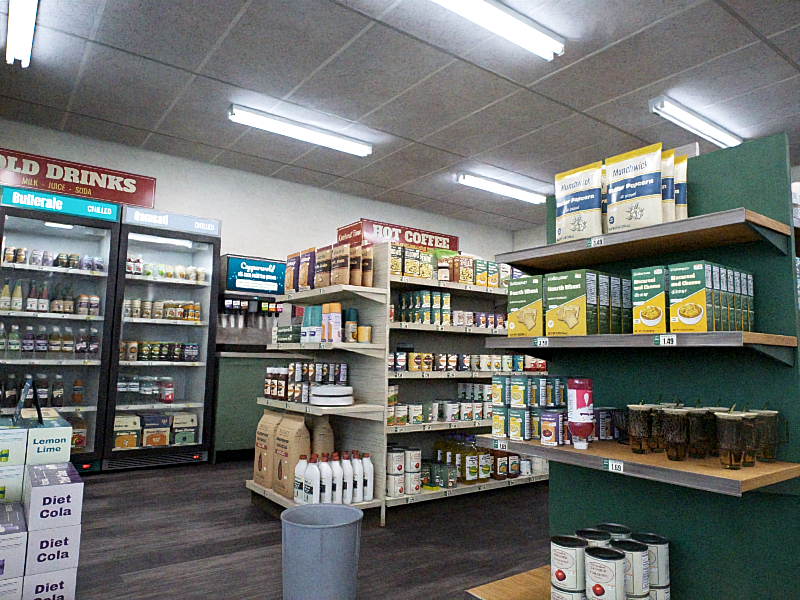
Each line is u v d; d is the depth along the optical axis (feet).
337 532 5.643
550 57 10.633
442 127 14.578
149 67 11.812
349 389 9.551
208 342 14.826
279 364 15.993
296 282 11.206
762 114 13.472
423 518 10.071
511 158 16.714
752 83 12.001
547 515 10.422
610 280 5.696
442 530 9.384
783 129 14.302
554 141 15.363
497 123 14.269
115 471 13.587
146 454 13.704
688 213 5.717
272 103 13.382
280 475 9.867
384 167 17.711
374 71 11.800
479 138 15.254
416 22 10.056
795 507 4.766
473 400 12.099
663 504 5.679
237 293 15.741
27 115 14.325
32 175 14.782
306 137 14.813
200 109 13.784
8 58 11.021
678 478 4.362
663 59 11.122
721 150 5.504
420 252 11.248
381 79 12.133
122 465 13.470
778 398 4.934
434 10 9.700
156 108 13.774
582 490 6.450
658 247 5.563
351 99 13.098
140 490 11.742
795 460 4.793
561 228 5.933
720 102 12.882
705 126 13.865
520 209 22.308
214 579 7.149
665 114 13.240
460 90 12.560
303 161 17.308
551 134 14.894
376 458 9.839
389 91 12.670
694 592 5.369
